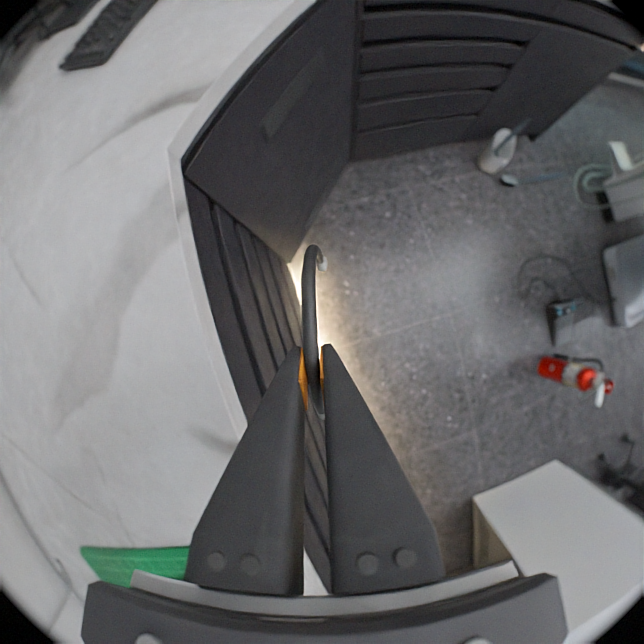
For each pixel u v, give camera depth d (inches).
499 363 44.69
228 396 9.19
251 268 20.19
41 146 9.28
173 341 8.90
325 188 37.44
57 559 10.17
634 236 41.50
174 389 8.94
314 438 24.02
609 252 39.97
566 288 43.43
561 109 29.86
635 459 42.26
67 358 9.27
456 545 45.80
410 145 39.63
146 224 8.88
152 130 8.81
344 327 46.12
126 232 8.94
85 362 9.20
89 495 9.48
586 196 42.38
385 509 2.04
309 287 4.29
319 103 19.94
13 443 9.89
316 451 22.41
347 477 2.38
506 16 14.33
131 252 8.94
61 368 9.32
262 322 20.51
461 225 44.55
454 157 44.22
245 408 11.96
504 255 44.18
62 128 9.15
